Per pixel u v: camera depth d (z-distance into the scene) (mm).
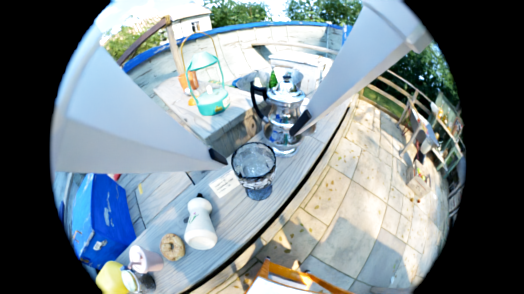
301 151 458
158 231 293
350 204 1048
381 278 403
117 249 222
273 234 904
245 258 789
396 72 1992
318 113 54
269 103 373
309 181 1172
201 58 304
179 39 926
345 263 687
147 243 258
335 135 1530
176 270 217
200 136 380
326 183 1240
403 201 856
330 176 1284
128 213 458
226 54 1481
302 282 533
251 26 1367
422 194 701
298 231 978
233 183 382
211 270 234
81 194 193
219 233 303
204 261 248
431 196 634
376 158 1333
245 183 266
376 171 1215
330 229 936
